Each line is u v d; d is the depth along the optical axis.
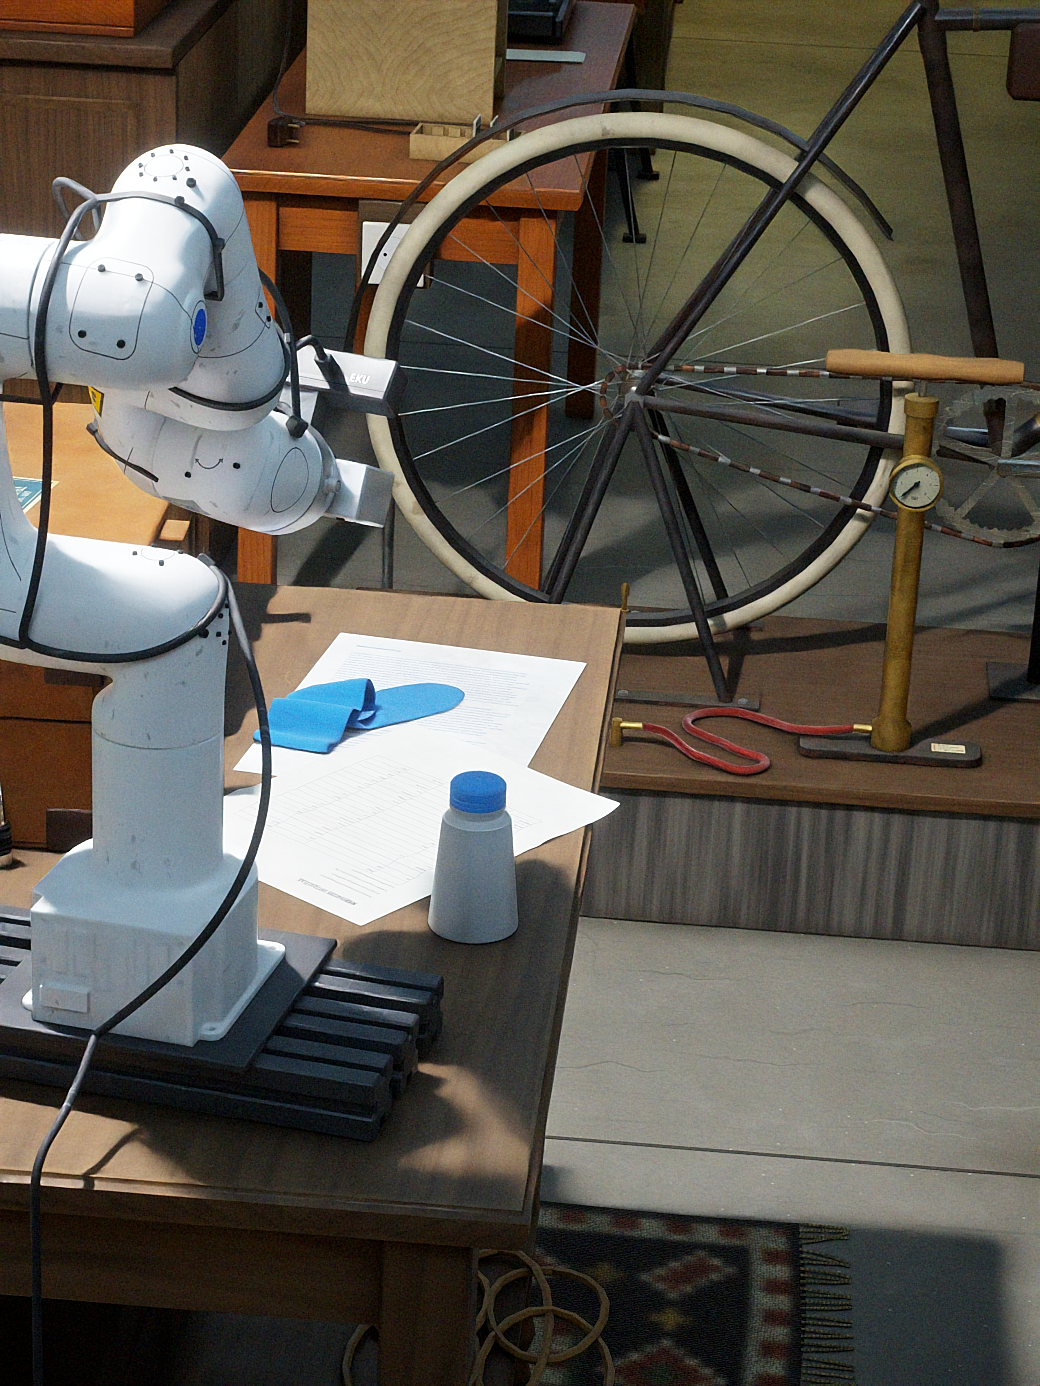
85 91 4.386
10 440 2.665
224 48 4.739
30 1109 1.989
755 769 3.892
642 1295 3.201
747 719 4.051
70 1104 1.917
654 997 3.789
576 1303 3.183
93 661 1.930
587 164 4.511
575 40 5.297
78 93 4.388
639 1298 3.196
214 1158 1.945
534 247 4.429
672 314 6.462
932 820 3.885
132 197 1.850
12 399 1.856
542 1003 2.143
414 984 2.077
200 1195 1.915
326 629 2.744
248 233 1.910
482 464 5.554
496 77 4.861
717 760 3.899
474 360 6.116
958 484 5.561
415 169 4.435
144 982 1.964
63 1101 2.000
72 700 2.280
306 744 2.503
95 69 4.374
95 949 1.965
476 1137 1.980
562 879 2.317
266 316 1.964
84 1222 1.988
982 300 3.997
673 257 6.866
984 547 5.271
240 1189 1.915
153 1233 1.987
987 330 4.010
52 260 1.815
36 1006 1.992
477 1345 2.751
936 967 3.890
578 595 4.993
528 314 4.465
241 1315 2.792
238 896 1.996
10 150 4.426
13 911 2.145
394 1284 1.966
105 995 1.977
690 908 3.956
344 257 6.757
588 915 3.972
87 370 1.828
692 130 3.946
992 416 4.049
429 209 4.015
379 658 2.687
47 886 1.998
